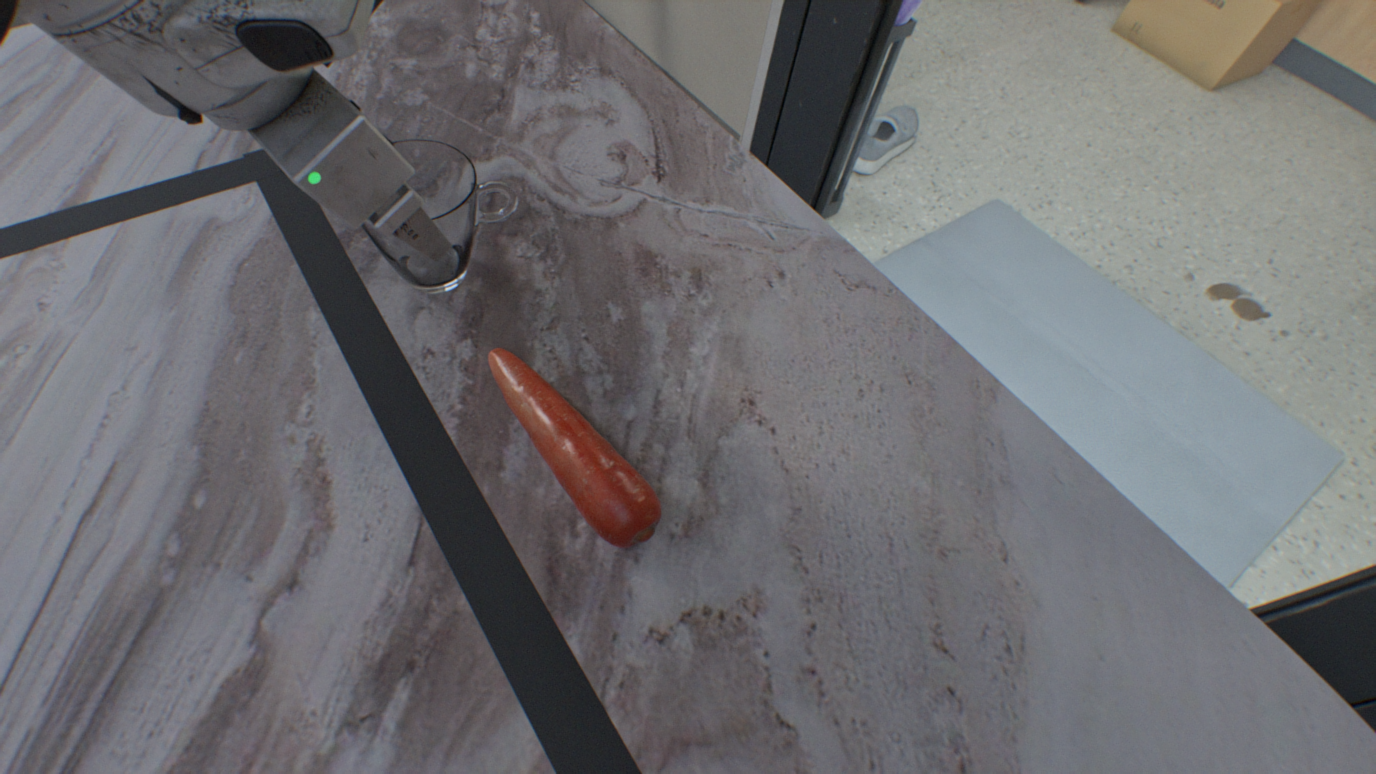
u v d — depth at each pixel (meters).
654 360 0.447
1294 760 0.331
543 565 0.363
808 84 0.872
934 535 0.388
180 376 0.415
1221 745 0.333
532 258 0.492
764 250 0.514
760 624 0.352
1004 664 0.349
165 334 0.432
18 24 1.250
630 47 0.667
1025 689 0.342
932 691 0.339
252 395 0.411
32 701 0.309
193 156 0.532
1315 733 0.339
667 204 0.536
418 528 0.370
